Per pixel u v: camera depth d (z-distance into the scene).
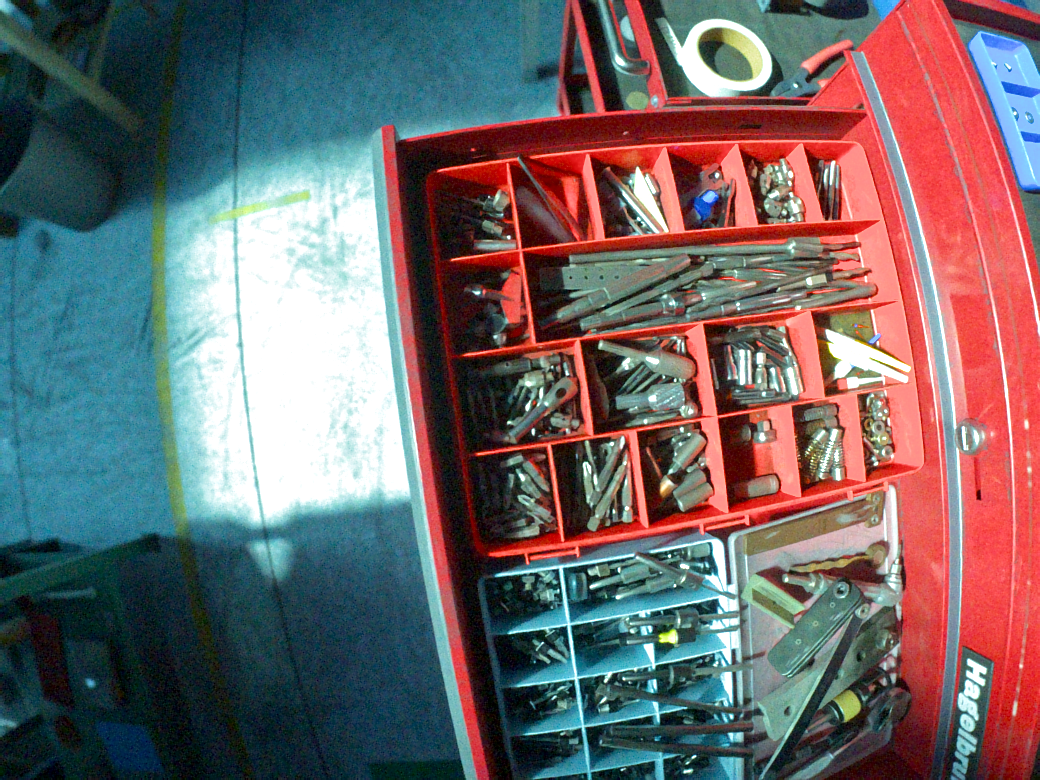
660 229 0.361
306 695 1.228
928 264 0.307
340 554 1.242
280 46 1.294
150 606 1.237
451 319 0.372
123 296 1.269
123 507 1.247
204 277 1.269
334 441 1.252
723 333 0.358
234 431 1.253
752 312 0.366
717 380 0.354
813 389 0.346
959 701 0.283
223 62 1.294
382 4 1.297
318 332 1.261
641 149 0.341
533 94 1.282
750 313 0.366
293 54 1.292
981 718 0.257
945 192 0.275
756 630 0.366
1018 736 0.221
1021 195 0.242
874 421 0.365
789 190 0.361
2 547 1.120
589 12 0.777
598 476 0.352
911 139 0.294
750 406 0.370
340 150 1.279
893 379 0.358
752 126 0.358
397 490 1.247
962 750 0.270
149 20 1.301
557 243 0.375
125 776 1.001
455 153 0.353
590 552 0.354
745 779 0.331
